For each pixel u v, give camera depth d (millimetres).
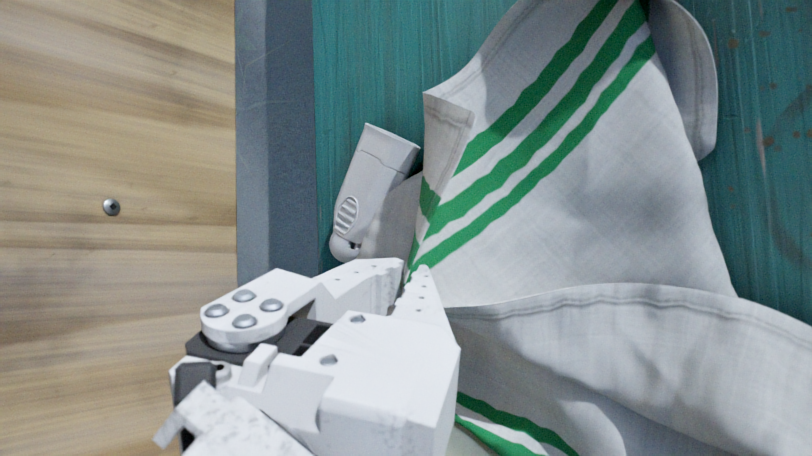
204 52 303
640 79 210
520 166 240
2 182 222
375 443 116
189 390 100
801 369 174
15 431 217
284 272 166
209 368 102
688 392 186
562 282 223
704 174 211
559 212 226
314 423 120
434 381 128
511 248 229
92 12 257
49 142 237
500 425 246
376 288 198
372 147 289
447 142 202
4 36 227
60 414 231
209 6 309
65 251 238
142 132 271
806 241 190
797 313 191
